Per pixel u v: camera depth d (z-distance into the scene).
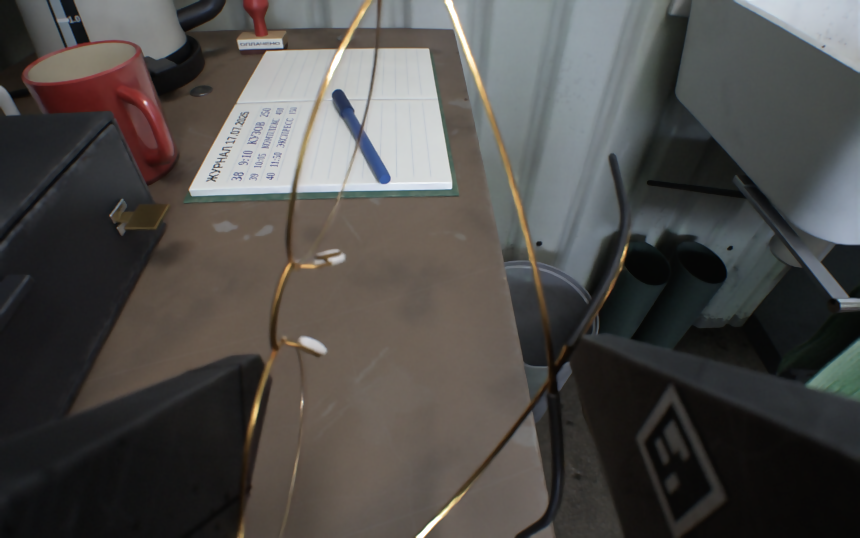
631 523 0.069
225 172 0.336
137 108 0.301
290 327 0.248
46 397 0.186
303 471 0.193
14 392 0.169
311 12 0.599
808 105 0.382
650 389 0.063
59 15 0.368
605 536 0.823
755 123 0.459
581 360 0.092
